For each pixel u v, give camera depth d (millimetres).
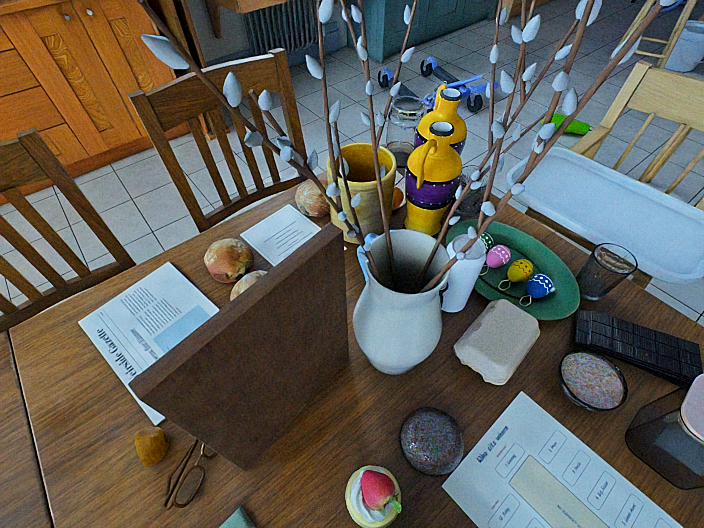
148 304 733
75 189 853
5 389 638
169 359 304
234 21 2611
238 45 2729
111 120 2091
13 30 1634
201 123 2391
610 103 2622
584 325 673
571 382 589
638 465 547
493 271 769
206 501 529
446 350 667
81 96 1942
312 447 571
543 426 582
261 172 2210
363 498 487
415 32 3102
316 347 508
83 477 551
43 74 1788
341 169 328
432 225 803
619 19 3584
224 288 761
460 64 3048
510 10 3492
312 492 534
